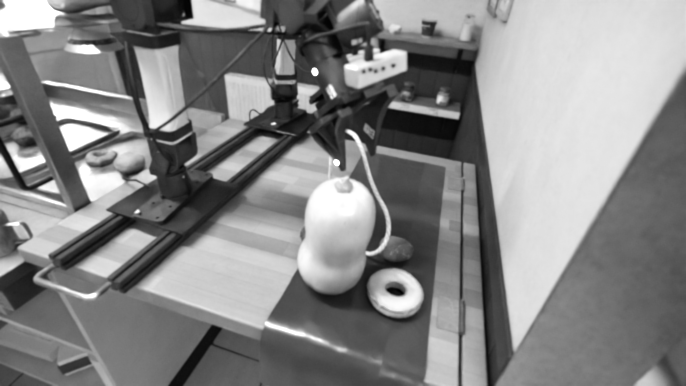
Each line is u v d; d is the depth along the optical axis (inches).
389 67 17.28
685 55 9.63
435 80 82.18
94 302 33.60
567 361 15.83
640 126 10.93
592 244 12.52
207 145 41.49
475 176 39.67
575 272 13.32
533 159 20.87
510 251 21.46
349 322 22.07
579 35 17.77
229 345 58.70
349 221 19.08
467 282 25.78
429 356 20.55
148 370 43.78
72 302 31.28
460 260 27.91
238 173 34.26
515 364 16.93
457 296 24.58
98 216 29.13
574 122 16.03
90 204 30.42
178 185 28.25
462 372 19.90
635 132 11.13
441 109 77.89
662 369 27.94
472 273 26.60
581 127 15.17
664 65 10.43
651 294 12.87
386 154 42.73
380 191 35.47
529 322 16.15
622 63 12.89
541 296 15.48
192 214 27.97
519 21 34.70
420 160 42.02
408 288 23.29
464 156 57.81
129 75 22.78
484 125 43.02
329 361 20.33
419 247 28.66
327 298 23.61
